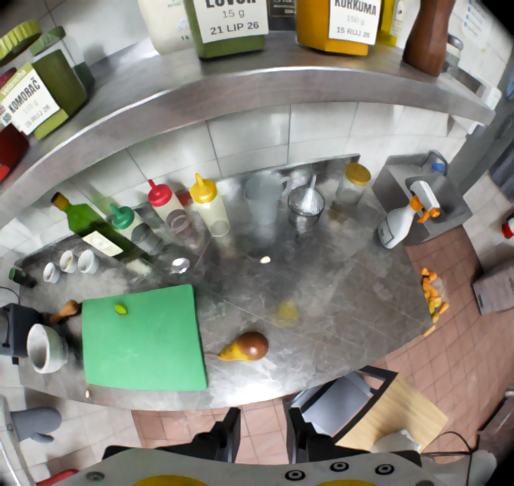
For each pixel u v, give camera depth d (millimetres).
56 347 380
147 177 499
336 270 485
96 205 520
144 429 966
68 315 484
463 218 508
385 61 115
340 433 382
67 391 384
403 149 583
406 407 352
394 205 668
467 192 1147
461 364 828
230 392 388
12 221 402
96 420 698
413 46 99
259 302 475
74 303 490
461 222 541
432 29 62
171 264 528
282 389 380
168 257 551
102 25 139
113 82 146
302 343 422
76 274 564
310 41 110
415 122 457
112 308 486
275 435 918
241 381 398
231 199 611
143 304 484
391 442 285
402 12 101
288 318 451
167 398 387
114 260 568
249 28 93
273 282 492
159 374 403
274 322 450
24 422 250
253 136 469
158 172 496
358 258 490
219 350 435
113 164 422
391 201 680
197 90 100
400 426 325
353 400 777
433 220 664
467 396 663
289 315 453
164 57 159
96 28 139
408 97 113
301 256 511
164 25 130
